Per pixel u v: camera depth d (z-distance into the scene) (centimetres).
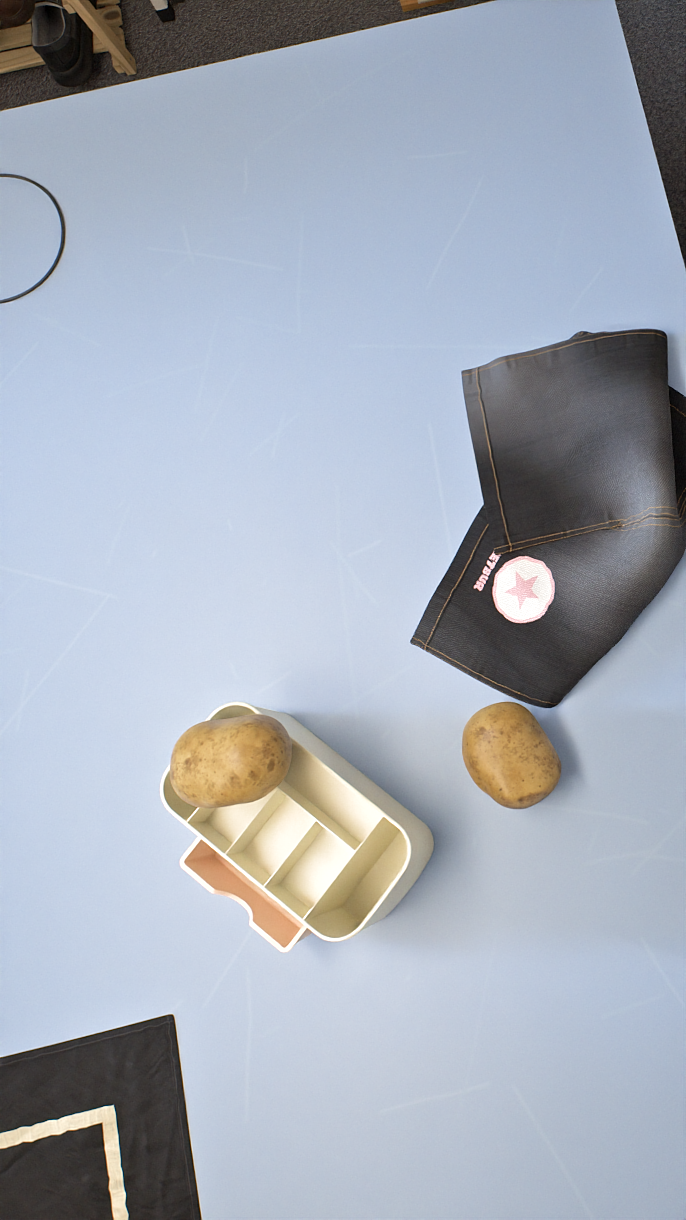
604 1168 93.8
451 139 115.9
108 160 116.0
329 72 117.9
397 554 106.0
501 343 110.6
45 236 114.1
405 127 116.3
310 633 104.4
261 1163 94.3
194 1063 96.1
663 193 114.1
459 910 98.6
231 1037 96.6
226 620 104.8
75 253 113.6
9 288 112.9
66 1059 96.3
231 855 91.8
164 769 101.8
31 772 102.0
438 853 99.7
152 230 114.1
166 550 106.5
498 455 107.7
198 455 108.5
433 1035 96.3
